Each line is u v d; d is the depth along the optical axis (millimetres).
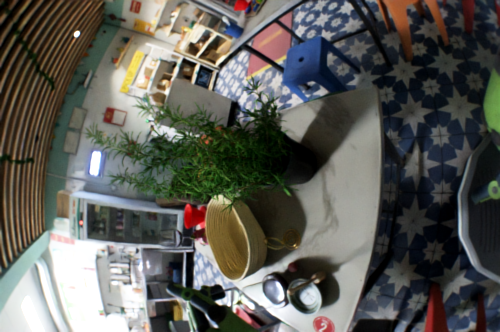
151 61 2494
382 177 290
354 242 295
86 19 1321
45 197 1494
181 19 2303
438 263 510
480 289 253
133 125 2577
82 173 1991
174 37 2747
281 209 458
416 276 578
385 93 916
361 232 290
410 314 506
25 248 748
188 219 794
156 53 2758
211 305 143
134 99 2569
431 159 667
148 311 1893
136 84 2417
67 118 1797
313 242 365
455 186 540
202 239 616
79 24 1203
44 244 1236
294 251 397
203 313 148
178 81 1852
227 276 449
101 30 1967
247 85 2243
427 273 537
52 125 1550
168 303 2648
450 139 588
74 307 1376
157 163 250
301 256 379
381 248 784
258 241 429
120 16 1945
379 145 296
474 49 403
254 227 454
